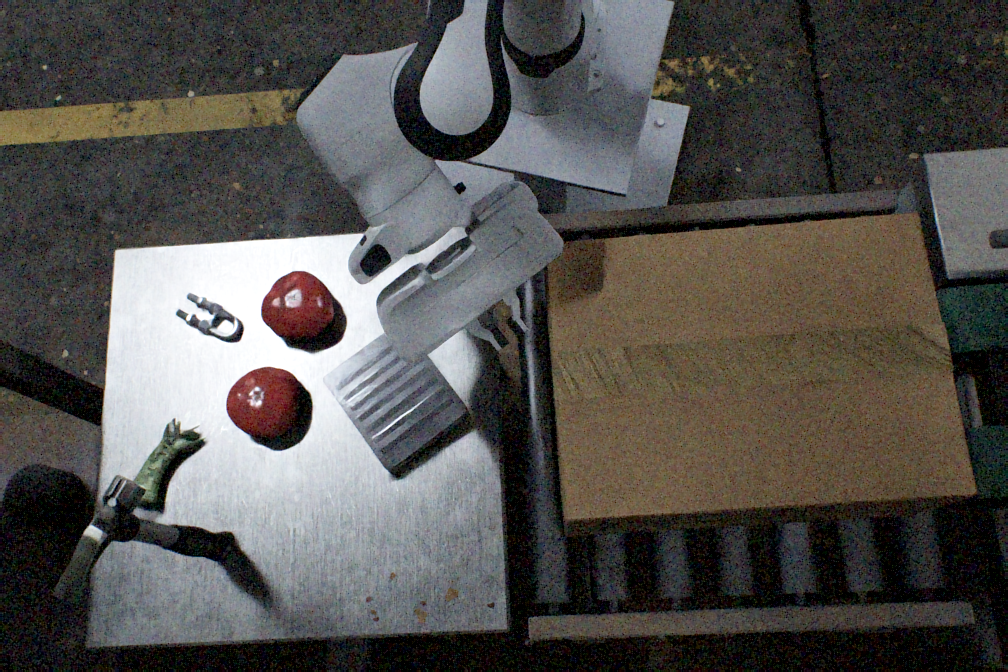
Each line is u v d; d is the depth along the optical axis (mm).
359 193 913
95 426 1547
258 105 2034
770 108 1933
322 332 1222
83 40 2117
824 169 1886
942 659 1620
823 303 982
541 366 1184
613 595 1101
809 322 978
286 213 1958
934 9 1965
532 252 963
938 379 951
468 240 967
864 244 996
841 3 1987
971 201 1204
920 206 1249
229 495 1172
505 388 1815
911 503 951
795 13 1989
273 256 1257
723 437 952
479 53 801
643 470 950
